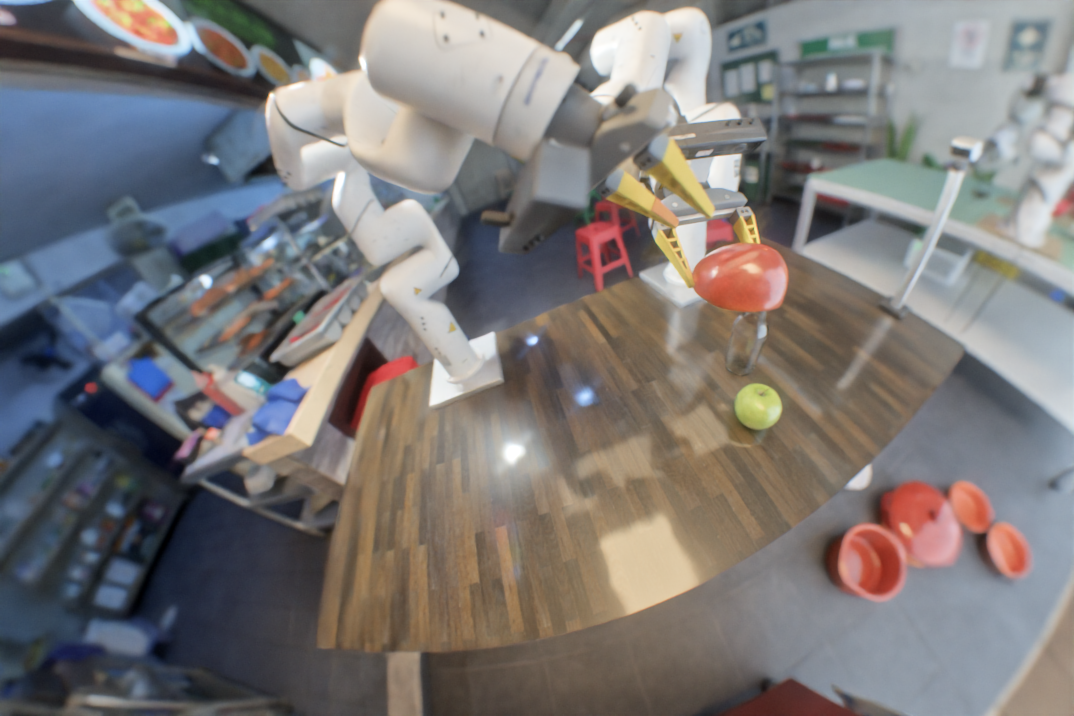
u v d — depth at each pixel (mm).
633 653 537
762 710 235
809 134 1684
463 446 517
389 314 1590
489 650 639
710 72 2312
